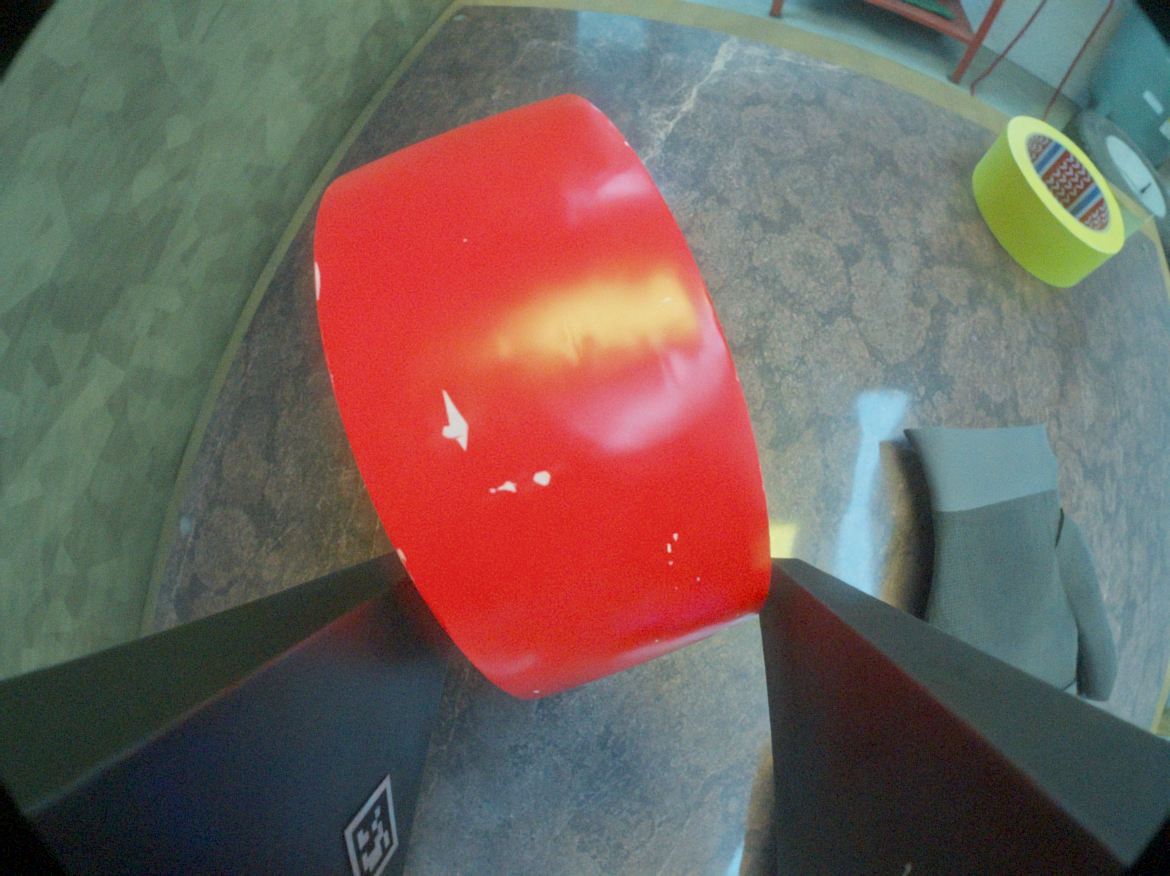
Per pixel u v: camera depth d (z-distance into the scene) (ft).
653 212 0.204
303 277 0.701
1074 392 0.605
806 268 0.667
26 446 0.363
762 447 0.609
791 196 0.699
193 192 0.537
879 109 0.750
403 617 0.223
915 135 0.733
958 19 4.023
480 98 0.777
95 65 0.280
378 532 0.602
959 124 0.745
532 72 0.789
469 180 0.217
